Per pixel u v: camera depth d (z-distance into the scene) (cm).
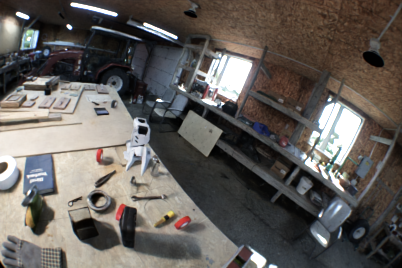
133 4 185.0
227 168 283.9
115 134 82.2
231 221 160.3
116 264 23.6
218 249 41.6
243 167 311.9
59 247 16.2
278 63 269.4
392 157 98.7
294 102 227.7
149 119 336.6
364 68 74.3
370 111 131.6
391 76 39.9
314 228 119.8
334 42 84.4
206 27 242.3
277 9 96.5
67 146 51.8
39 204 20.3
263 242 135.2
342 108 203.4
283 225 170.7
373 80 73.0
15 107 37.5
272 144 219.6
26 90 58.6
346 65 100.8
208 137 301.1
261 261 107.1
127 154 68.4
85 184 43.0
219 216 163.3
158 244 36.6
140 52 711.2
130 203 47.3
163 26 318.4
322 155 232.9
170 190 63.3
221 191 212.3
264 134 235.5
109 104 118.0
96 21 266.8
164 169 75.5
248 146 265.4
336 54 99.6
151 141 267.8
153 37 528.0
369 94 100.8
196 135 318.4
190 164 250.3
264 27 149.7
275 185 216.5
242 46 278.5
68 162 46.0
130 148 67.7
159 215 48.3
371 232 98.5
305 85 251.1
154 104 324.9
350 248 105.3
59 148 47.4
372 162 137.7
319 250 118.5
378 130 133.1
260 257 112.6
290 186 207.8
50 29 342.1
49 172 33.3
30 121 43.6
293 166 278.7
